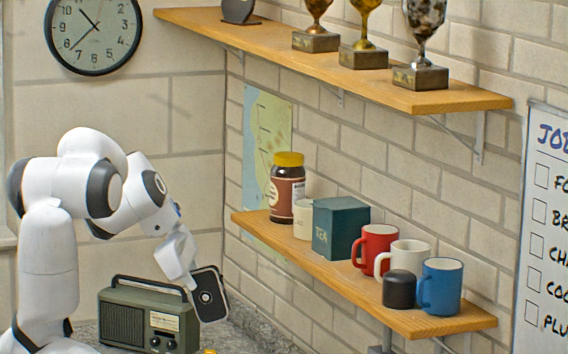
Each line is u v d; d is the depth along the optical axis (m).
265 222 3.259
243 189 3.753
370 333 3.157
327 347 3.362
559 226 2.436
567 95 2.410
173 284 3.540
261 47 3.058
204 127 3.822
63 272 2.452
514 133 2.570
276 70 3.511
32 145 3.621
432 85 2.604
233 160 3.815
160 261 2.940
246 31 3.289
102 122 3.691
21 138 3.604
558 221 2.438
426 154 2.867
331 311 3.331
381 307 2.701
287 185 3.215
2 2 3.595
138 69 3.700
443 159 2.807
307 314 3.460
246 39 3.166
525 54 2.515
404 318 2.643
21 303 2.479
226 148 3.857
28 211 2.466
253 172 3.682
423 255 2.750
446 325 2.611
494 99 2.540
